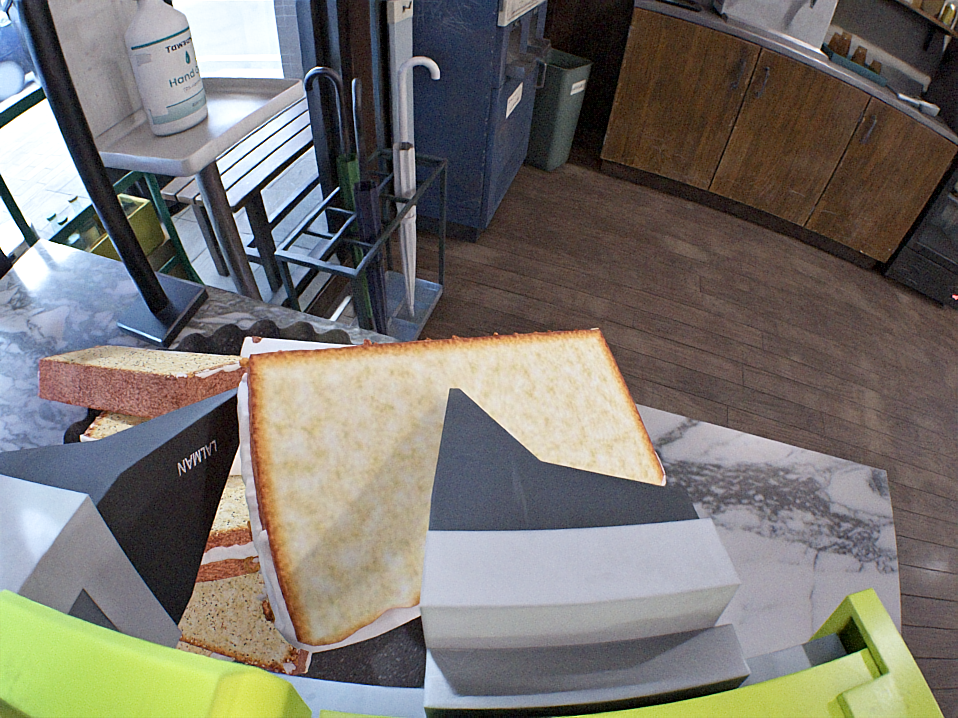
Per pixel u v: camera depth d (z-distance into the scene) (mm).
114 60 377
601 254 1752
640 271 1707
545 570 50
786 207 1854
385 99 1396
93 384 190
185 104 409
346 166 970
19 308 334
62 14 286
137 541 66
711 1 1694
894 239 1688
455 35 1154
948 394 1423
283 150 1332
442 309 1526
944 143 1258
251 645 166
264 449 90
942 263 1607
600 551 52
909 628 865
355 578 88
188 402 188
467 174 1511
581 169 2155
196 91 414
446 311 1521
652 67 1645
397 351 117
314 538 87
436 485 68
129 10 361
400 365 115
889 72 1513
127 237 269
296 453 93
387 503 98
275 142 1367
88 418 239
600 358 155
